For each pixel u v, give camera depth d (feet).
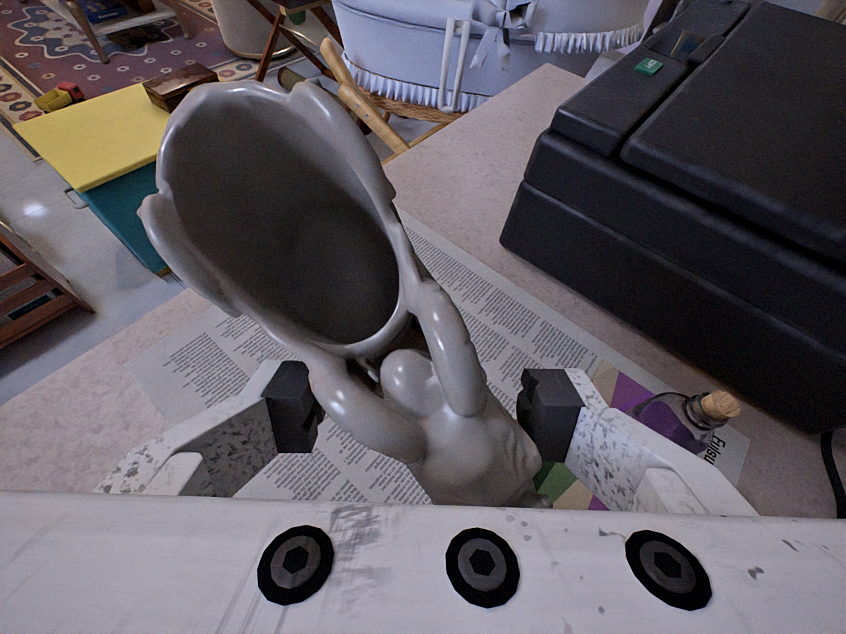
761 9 1.321
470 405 0.228
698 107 0.875
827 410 0.862
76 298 3.520
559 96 1.873
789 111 0.898
